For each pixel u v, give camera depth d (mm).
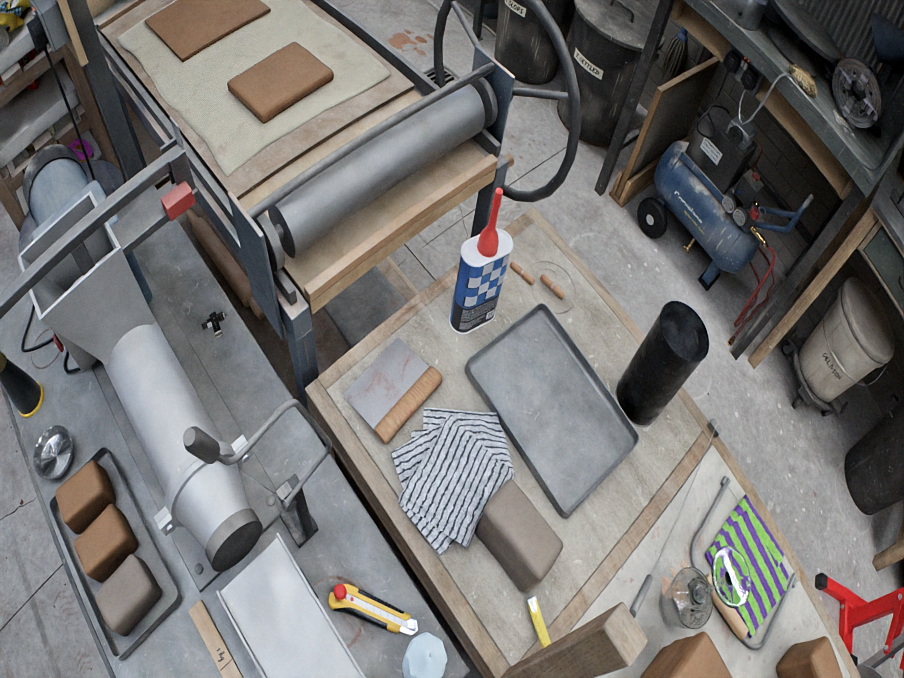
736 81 1750
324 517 1035
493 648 856
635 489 925
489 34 2381
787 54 1142
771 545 891
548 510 914
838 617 1603
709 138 1486
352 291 1584
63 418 1091
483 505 867
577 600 876
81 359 1047
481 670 900
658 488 927
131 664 958
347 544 1021
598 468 931
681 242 2024
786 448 1778
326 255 915
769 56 1107
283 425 1084
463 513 868
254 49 1077
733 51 1229
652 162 1992
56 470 1050
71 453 1048
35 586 1622
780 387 1850
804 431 1801
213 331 1143
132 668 956
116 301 781
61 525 1020
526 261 1053
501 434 935
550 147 2143
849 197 1113
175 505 790
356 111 1010
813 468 1759
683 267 1986
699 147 1615
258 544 1020
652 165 1987
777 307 1576
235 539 788
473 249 857
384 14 2416
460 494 878
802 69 1087
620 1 1690
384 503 917
